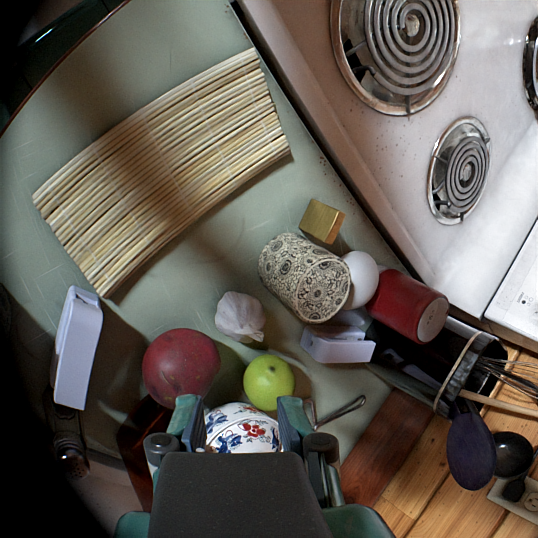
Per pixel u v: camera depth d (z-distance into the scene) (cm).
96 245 19.5
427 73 47.4
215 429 27.5
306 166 38.2
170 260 26.8
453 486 52.6
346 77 38.0
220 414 29.5
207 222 29.6
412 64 49.8
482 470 37.2
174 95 22.9
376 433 60.0
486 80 62.6
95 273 19.4
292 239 36.6
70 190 16.8
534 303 59.4
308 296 33.3
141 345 24.7
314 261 33.0
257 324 32.4
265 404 33.2
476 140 62.6
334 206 43.3
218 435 27.5
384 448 57.8
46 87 13.3
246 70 27.9
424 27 44.5
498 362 58.6
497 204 74.7
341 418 54.1
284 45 30.1
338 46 35.6
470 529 46.8
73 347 15.6
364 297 43.1
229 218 31.6
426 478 54.5
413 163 52.6
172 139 24.0
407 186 52.9
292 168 36.7
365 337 53.4
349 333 47.8
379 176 47.6
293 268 32.6
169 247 26.5
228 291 33.1
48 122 14.3
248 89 28.9
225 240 31.7
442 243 65.1
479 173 66.5
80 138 17.2
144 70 20.5
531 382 56.5
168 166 24.4
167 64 22.1
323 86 36.2
